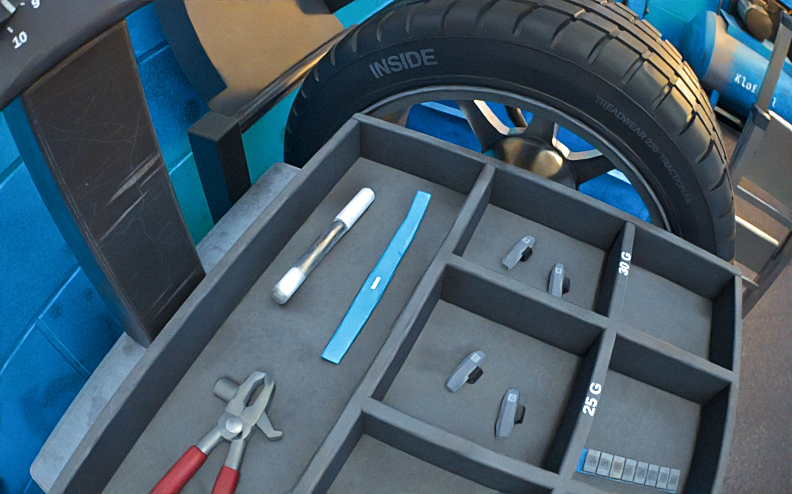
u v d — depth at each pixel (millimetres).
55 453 319
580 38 370
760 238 1123
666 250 402
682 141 370
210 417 339
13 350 555
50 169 214
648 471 299
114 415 285
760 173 997
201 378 360
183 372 356
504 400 348
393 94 509
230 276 375
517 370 369
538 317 365
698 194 392
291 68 747
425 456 311
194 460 303
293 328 392
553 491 259
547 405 349
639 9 1914
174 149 783
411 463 322
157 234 322
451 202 484
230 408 333
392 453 327
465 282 379
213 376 362
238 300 400
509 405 342
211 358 372
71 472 250
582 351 367
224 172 643
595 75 377
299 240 450
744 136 967
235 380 361
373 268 431
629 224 403
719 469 249
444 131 1151
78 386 723
